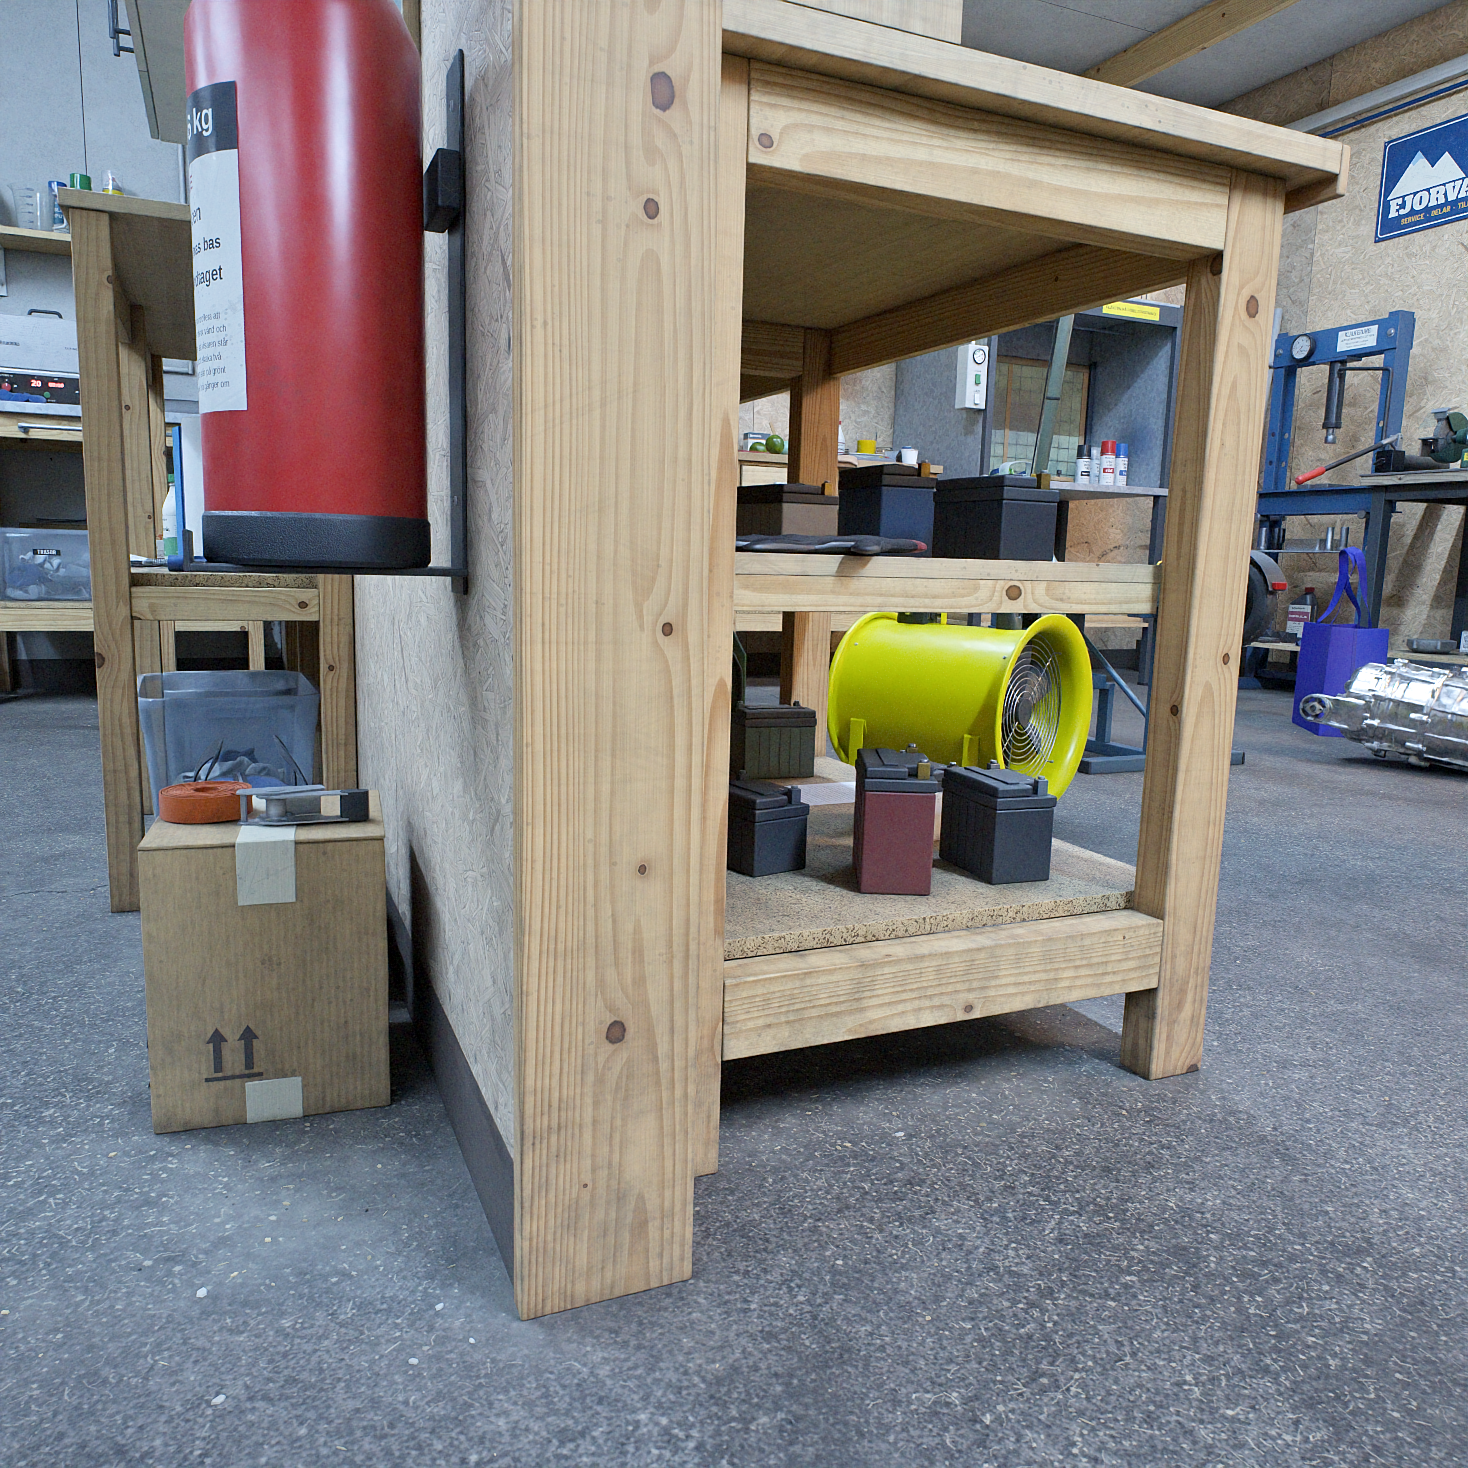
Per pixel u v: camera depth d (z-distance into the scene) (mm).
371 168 735
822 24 801
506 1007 773
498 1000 797
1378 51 4696
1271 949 1550
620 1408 684
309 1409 676
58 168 3680
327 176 719
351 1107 1034
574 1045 742
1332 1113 1084
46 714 3303
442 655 959
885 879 1107
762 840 1154
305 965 1001
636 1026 759
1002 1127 1039
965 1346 747
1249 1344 756
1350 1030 1282
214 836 981
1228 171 1005
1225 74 5109
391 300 759
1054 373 3246
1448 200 4444
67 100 3662
